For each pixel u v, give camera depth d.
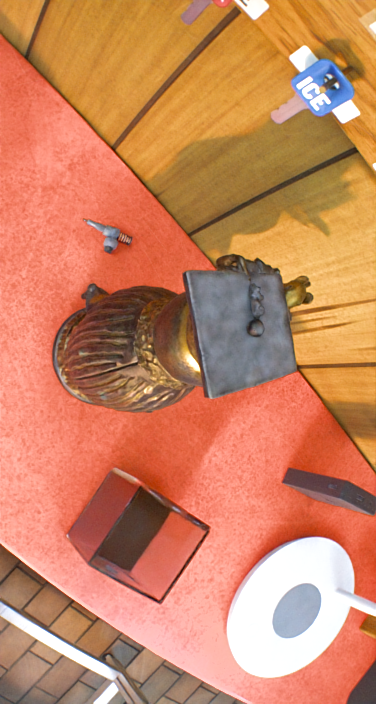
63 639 1.172
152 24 0.293
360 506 0.454
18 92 0.407
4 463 0.404
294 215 0.368
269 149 0.330
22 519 0.409
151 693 1.406
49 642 1.138
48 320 0.424
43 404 0.421
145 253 0.465
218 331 0.228
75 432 0.433
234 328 0.232
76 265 0.435
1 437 0.403
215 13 0.255
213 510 0.492
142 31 0.304
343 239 0.351
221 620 0.495
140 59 0.331
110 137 0.443
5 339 0.407
